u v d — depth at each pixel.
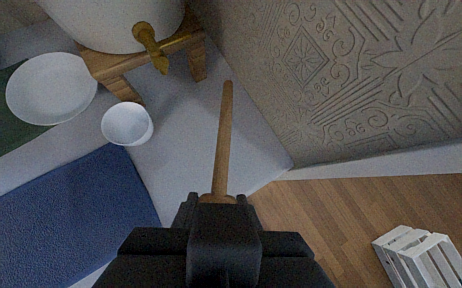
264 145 0.371
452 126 0.126
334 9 0.155
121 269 0.071
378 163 0.180
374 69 0.152
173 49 0.270
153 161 0.342
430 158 0.137
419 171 0.149
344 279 1.162
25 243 0.287
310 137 0.279
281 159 0.367
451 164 0.128
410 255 0.990
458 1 0.098
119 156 0.333
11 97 0.328
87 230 0.300
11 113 0.338
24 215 0.297
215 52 0.415
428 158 0.138
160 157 0.345
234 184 0.346
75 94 0.355
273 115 0.348
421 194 1.357
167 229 0.099
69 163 0.321
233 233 0.070
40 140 0.332
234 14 0.292
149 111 0.366
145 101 0.370
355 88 0.175
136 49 0.236
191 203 0.157
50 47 0.379
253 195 1.238
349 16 0.148
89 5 0.172
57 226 0.297
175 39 0.197
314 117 0.247
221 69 0.406
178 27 0.266
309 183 1.296
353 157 0.218
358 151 0.210
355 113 0.188
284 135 0.349
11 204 0.298
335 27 0.162
